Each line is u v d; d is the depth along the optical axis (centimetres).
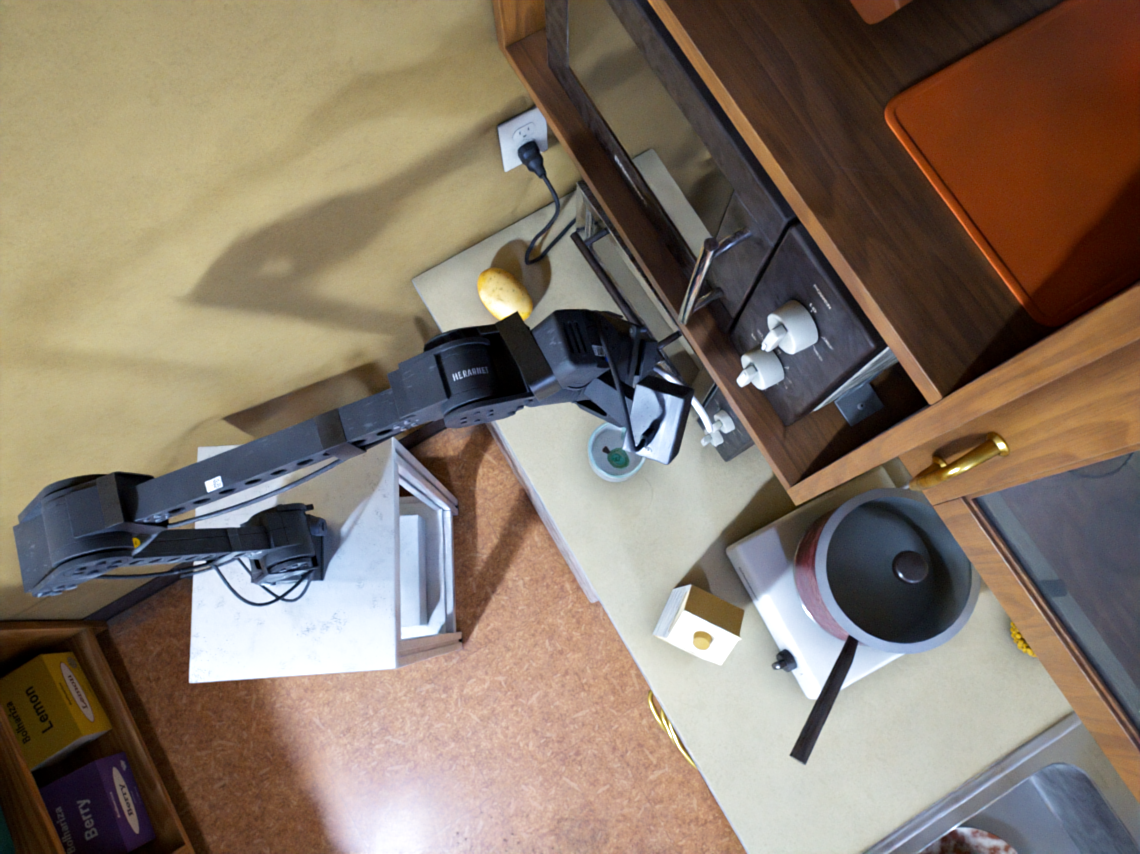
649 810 206.0
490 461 223.6
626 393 79.7
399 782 206.9
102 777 186.1
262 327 126.8
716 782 122.8
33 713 188.4
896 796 122.7
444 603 201.2
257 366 137.1
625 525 130.5
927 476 68.4
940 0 56.0
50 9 66.2
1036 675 126.3
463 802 206.0
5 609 172.5
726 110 55.8
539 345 76.8
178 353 120.6
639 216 91.6
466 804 205.9
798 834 121.5
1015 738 124.5
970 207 52.8
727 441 121.7
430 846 203.9
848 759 123.7
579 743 209.0
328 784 206.7
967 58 55.0
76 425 123.3
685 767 208.1
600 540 130.0
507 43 95.3
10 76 69.4
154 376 122.7
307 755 208.0
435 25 90.1
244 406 147.9
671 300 89.6
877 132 54.0
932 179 53.2
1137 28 55.5
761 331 77.5
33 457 124.8
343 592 135.9
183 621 214.4
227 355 128.7
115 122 78.9
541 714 210.4
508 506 221.1
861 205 52.9
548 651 213.5
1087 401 53.7
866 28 55.5
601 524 130.5
